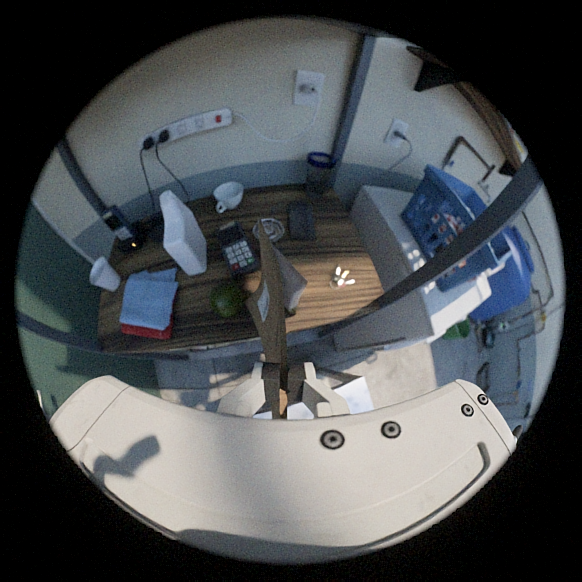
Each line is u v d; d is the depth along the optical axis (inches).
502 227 3.36
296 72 6.83
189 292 15.23
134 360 29.75
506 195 2.26
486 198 23.50
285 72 6.86
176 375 38.16
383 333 23.07
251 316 14.96
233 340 14.07
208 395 37.43
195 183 17.79
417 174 21.02
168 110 7.26
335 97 10.03
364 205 21.79
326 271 17.10
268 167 18.83
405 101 8.50
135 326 12.53
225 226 17.04
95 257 19.43
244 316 14.90
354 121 13.11
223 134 12.82
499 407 23.93
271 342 11.28
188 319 14.30
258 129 13.38
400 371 42.97
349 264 17.64
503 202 2.63
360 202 22.50
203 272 16.09
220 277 16.04
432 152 15.64
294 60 5.38
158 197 17.14
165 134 8.79
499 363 34.93
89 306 18.57
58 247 9.26
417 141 14.41
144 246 16.78
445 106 6.13
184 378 38.22
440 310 14.45
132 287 13.75
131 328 12.34
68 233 10.58
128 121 5.44
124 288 14.57
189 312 14.55
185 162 14.38
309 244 18.12
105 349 11.58
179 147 12.18
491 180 16.12
